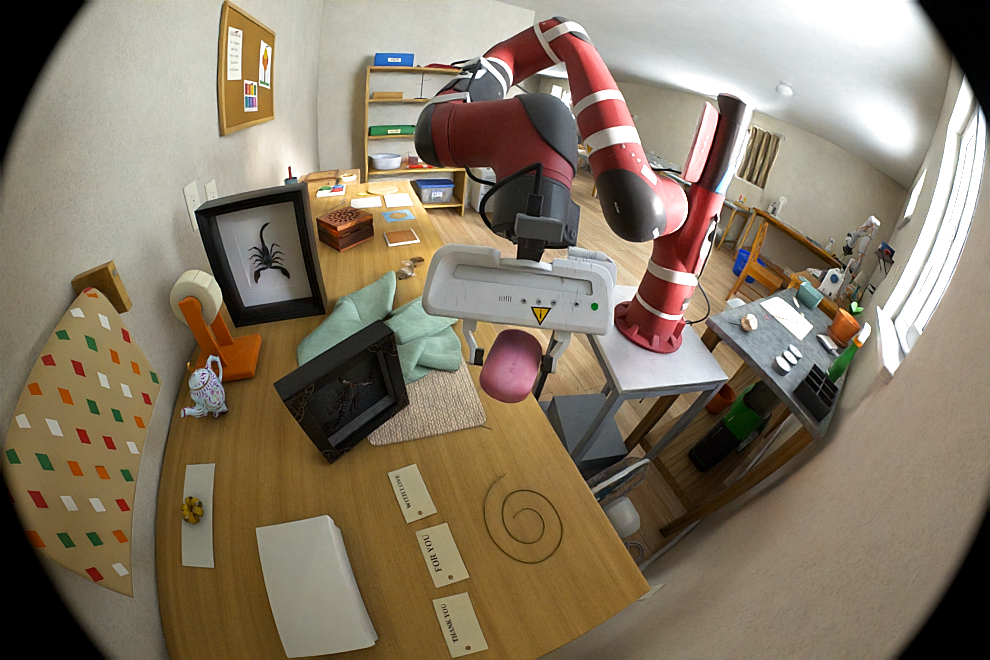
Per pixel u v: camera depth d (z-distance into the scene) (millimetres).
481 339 628
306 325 580
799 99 1671
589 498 390
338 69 1989
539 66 505
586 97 447
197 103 381
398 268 798
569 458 442
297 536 240
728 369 1800
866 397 371
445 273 301
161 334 346
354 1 1581
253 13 475
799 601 114
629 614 427
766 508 465
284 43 898
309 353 514
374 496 351
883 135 900
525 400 522
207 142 483
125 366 174
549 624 246
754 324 689
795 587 140
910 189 1029
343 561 246
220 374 386
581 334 1884
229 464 318
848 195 2148
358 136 2507
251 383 440
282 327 562
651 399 1526
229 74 478
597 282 307
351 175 1650
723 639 152
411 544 311
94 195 141
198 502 250
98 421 109
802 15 527
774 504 442
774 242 3487
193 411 308
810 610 88
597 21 2136
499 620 247
